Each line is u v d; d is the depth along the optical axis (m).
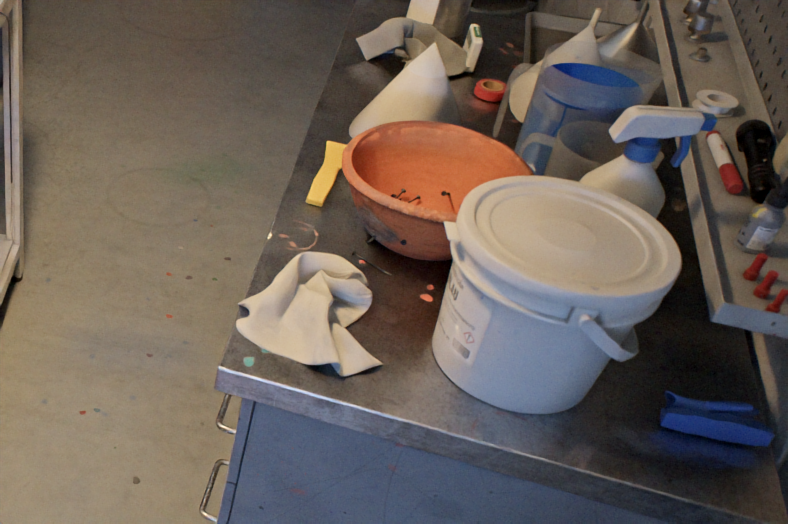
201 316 2.551
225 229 2.853
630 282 0.960
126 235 2.831
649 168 1.111
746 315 0.987
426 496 1.156
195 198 2.979
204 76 3.602
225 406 1.493
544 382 1.039
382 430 1.094
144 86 3.543
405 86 1.466
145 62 3.692
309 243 1.326
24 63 3.689
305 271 1.238
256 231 2.844
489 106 1.620
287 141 3.239
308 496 1.239
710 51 1.483
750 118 1.324
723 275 1.059
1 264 2.488
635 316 0.974
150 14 4.033
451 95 1.469
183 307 2.580
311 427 1.163
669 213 1.378
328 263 1.223
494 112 1.604
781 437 1.073
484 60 1.751
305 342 1.161
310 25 3.944
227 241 2.807
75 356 2.434
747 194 1.181
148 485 2.117
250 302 1.193
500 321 1.019
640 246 1.007
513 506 1.110
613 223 1.039
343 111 1.609
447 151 1.350
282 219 1.370
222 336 2.490
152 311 2.567
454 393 1.104
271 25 3.946
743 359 1.146
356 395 1.102
